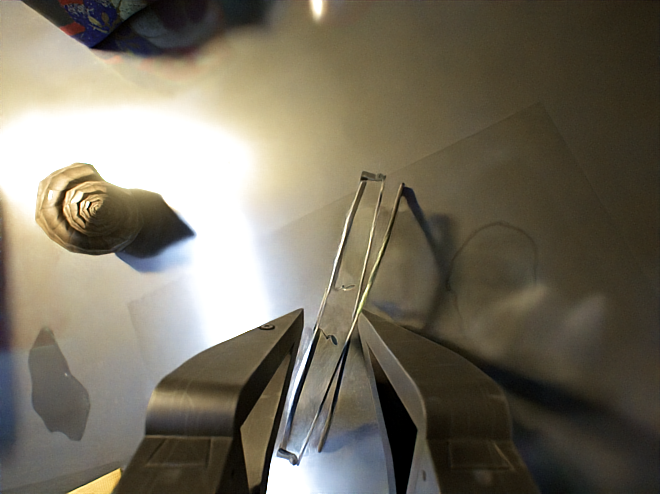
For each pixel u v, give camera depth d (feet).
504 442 0.214
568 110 0.498
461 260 0.505
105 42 0.672
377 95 0.555
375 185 0.540
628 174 0.474
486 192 0.508
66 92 0.678
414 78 0.546
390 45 0.559
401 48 0.555
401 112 0.544
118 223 0.521
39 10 0.590
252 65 0.604
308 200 0.558
